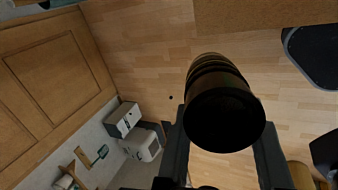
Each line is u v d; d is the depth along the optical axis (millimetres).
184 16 1311
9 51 1223
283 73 1252
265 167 97
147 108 2163
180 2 1264
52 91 1492
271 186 89
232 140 109
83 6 1657
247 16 423
